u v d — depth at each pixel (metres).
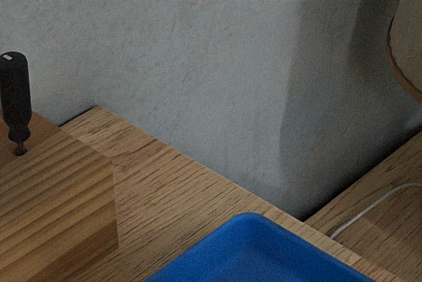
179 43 0.781
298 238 0.584
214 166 0.878
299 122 0.949
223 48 0.823
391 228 0.981
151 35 0.755
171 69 0.787
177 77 0.796
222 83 0.840
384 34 0.999
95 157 0.588
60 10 0.679
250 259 0.608
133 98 0.768
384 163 1.056
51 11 0.674
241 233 0.604
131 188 0.665
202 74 0.817
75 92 0.721
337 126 1.002
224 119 0.862
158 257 0.616
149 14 0.744
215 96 0.840
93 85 0.731
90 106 0.737
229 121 0.868
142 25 0.743
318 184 1.020
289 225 0.637
